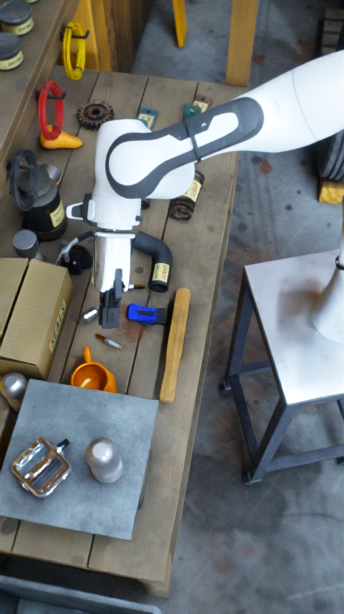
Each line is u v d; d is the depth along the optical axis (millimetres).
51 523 1075
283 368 1399
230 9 3381
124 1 2789
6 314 1338
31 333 1327
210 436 2204
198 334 1444
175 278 1521
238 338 1836
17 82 1229
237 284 2515
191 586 1965
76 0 1442
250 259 2574
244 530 2046
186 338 1440
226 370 2124
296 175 2793
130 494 1098
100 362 1413
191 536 2039
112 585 1970
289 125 855
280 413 1438
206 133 861
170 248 1565
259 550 2014
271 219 2674
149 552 1211
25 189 1422
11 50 1219
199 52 3212
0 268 1412
